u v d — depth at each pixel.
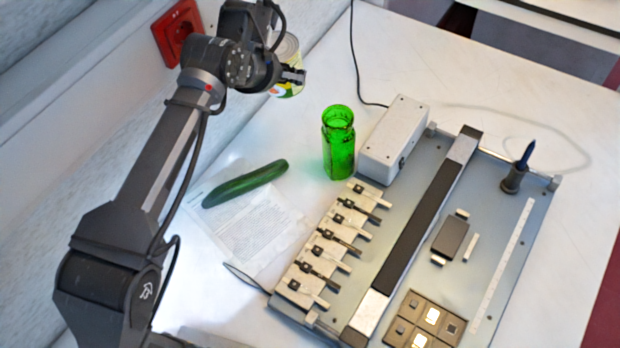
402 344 0.821
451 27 2.371
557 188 0.956
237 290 0.920
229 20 0.614
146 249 0.472
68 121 0.611
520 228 0.932
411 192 0.987
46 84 0.572
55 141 0.607
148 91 0.711
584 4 1.090
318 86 1.195
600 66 1.989
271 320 0.886
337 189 1.031
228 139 1.111
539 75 1.180
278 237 0.976
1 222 0.590
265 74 0.697
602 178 1.015
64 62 0.591
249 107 1.130
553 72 1.183
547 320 0.863
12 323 0.782
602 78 2.024
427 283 0.882
